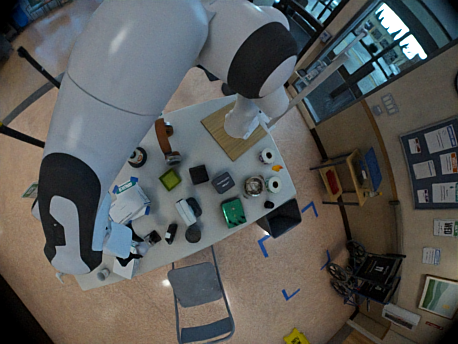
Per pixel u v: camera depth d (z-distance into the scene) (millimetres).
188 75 1552
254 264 1341
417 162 667
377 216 1215
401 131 760
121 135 93
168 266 1116
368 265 1125
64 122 56
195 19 65
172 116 674
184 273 776
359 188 1169
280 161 792
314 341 1264
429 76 351
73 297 636
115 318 758
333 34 916
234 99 790
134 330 781
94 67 50
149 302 954
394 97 713
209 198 651
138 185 571
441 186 454
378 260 1066
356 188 1151
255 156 754
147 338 792
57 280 610
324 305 1457
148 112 102
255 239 1400
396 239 936
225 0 84
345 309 1557
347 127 1331
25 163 694
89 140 72
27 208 631
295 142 1778
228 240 1327
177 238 576
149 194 579
